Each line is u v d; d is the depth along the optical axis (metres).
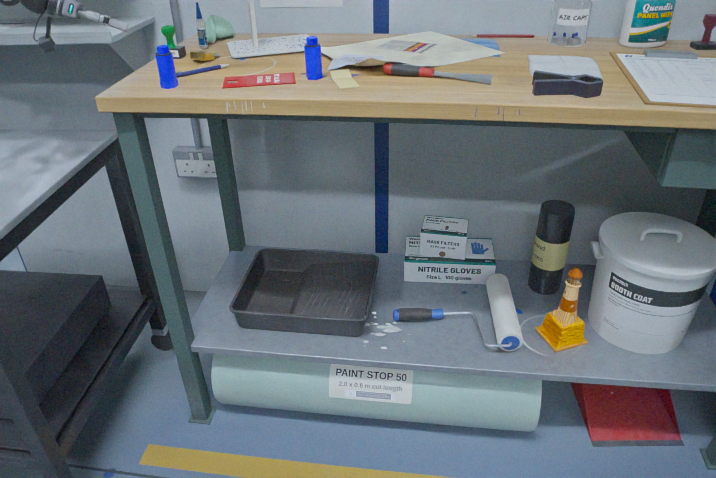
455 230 1.502
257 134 1.628
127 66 1.570
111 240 1.912
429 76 1.047
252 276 1.527
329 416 1.506
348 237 1.773
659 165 0.997
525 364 1.287
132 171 1.113
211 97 0.989
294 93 0.993
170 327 1.330
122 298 1.594
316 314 1.397
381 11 1.400
